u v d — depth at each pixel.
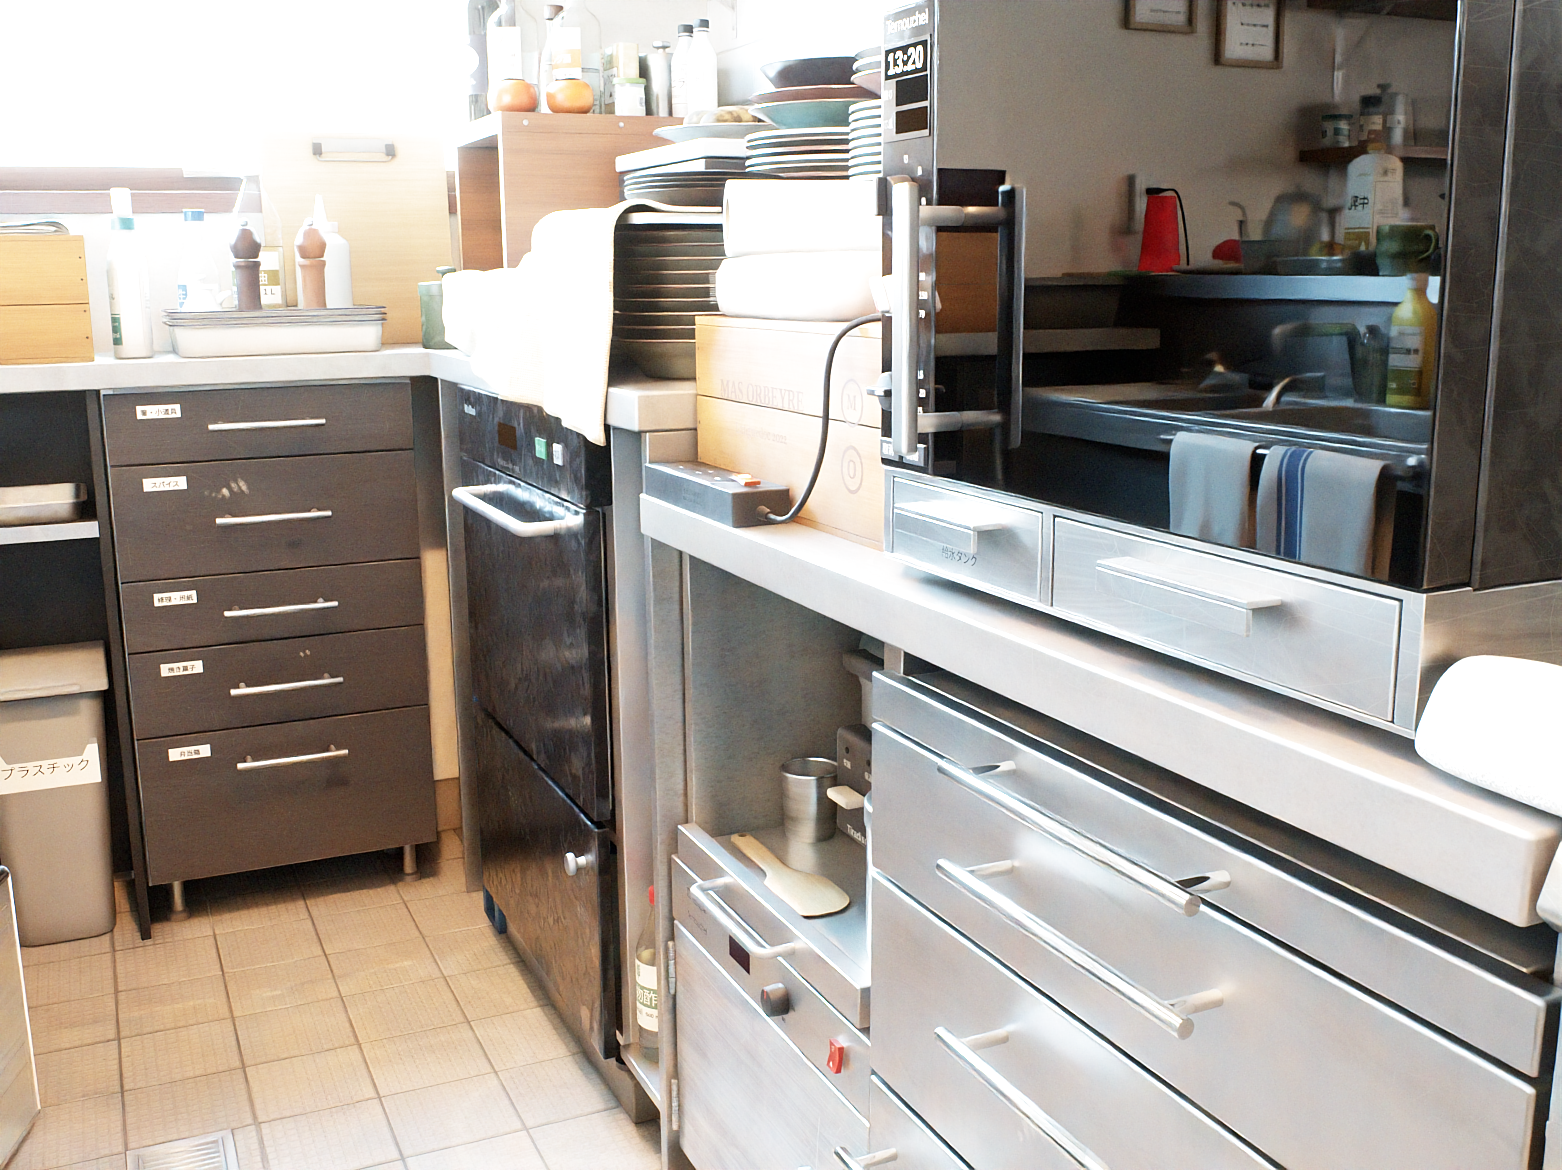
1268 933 0.770
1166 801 0.848
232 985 2.208
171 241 2.449
